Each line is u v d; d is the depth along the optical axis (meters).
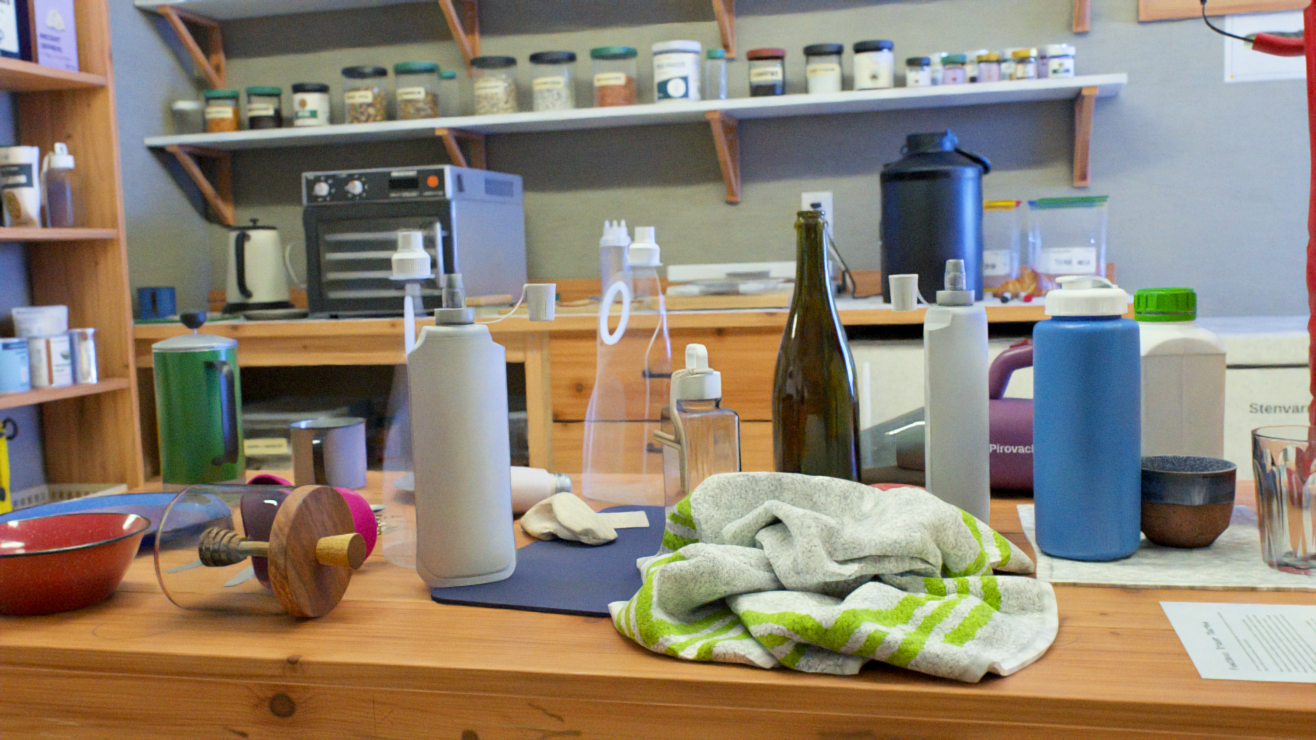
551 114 2.896
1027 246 2.904
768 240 3.049
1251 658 0.798
